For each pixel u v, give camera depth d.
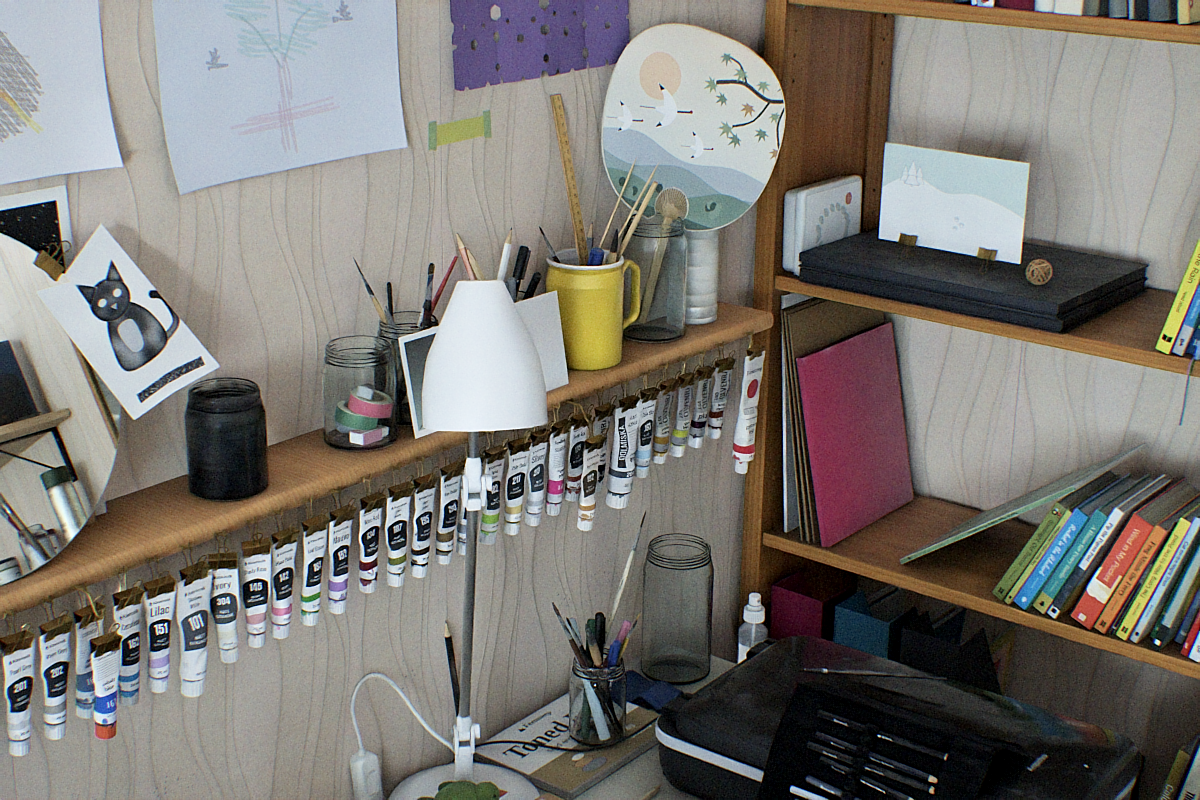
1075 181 2.404
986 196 2.246
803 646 2.165
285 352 1.799
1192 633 2.156
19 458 1.501
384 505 1.962
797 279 2.375
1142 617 2.185
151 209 1.633
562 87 2.045
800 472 2.455
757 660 2.133
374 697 2.017
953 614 2.594
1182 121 2.294
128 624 1.554
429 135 1.893
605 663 2.137
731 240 2.381
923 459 2.659
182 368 1.621
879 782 1.874
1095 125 2.368
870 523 2.541
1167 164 2.320
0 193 1.508
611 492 2.098
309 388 1.836
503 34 1.943
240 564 1.655
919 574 2.385
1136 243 2.372
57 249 1.557
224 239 1.707
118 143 1.590
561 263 2.087
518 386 1.629
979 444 2.594
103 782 1.734
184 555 1.598
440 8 1.866
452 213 1.947
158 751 1.781
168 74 1.612
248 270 1.739
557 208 2.084
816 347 2.462
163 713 1.775
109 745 1.730
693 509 2.449
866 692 2.052
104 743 1.725
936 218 2.297
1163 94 2.301
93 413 1.554
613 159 2.106
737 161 2.187
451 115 1.913
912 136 2.540
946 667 2.388
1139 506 2.218
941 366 2.601
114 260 1.577
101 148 1.564
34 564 1.506
